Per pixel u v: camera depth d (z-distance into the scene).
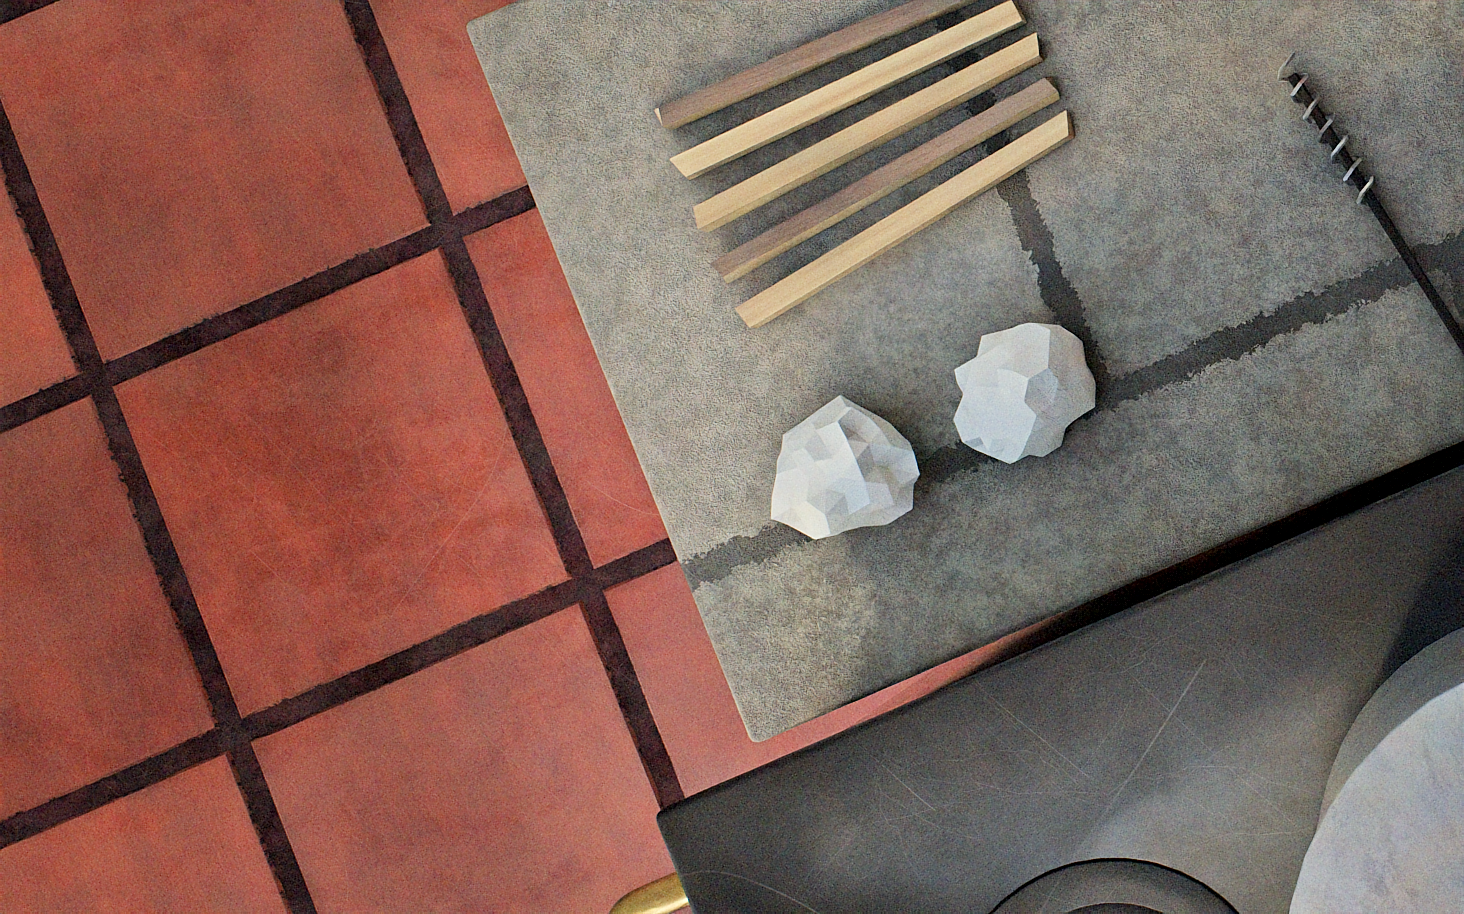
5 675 1.712
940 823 0.893
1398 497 0.900
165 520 1.717
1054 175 1.065
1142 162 1.066
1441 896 0.690
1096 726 0.895
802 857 0.893
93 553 1.716
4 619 1.714
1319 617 0.896
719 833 0.893
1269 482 1.058
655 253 1.064
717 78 1.068
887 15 1.057
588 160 1.066
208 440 1.720
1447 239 1.063
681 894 0.913
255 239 1.727
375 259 1.730
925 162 1.053
